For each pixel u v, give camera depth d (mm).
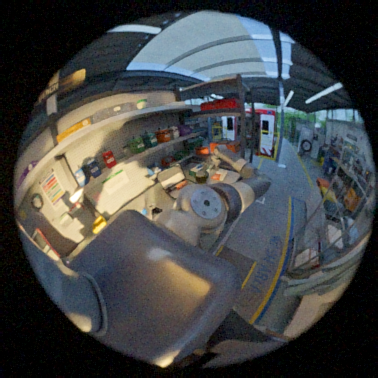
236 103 828
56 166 295
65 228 402
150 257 72
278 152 2853
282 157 3428
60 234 344
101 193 689
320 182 969
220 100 891
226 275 58
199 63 1568
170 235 100
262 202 1806
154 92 707
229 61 1285
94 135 498
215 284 52
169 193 916
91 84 624
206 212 168
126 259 69
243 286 800
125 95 530
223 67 1743
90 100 319
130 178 889
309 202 1280
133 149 709
